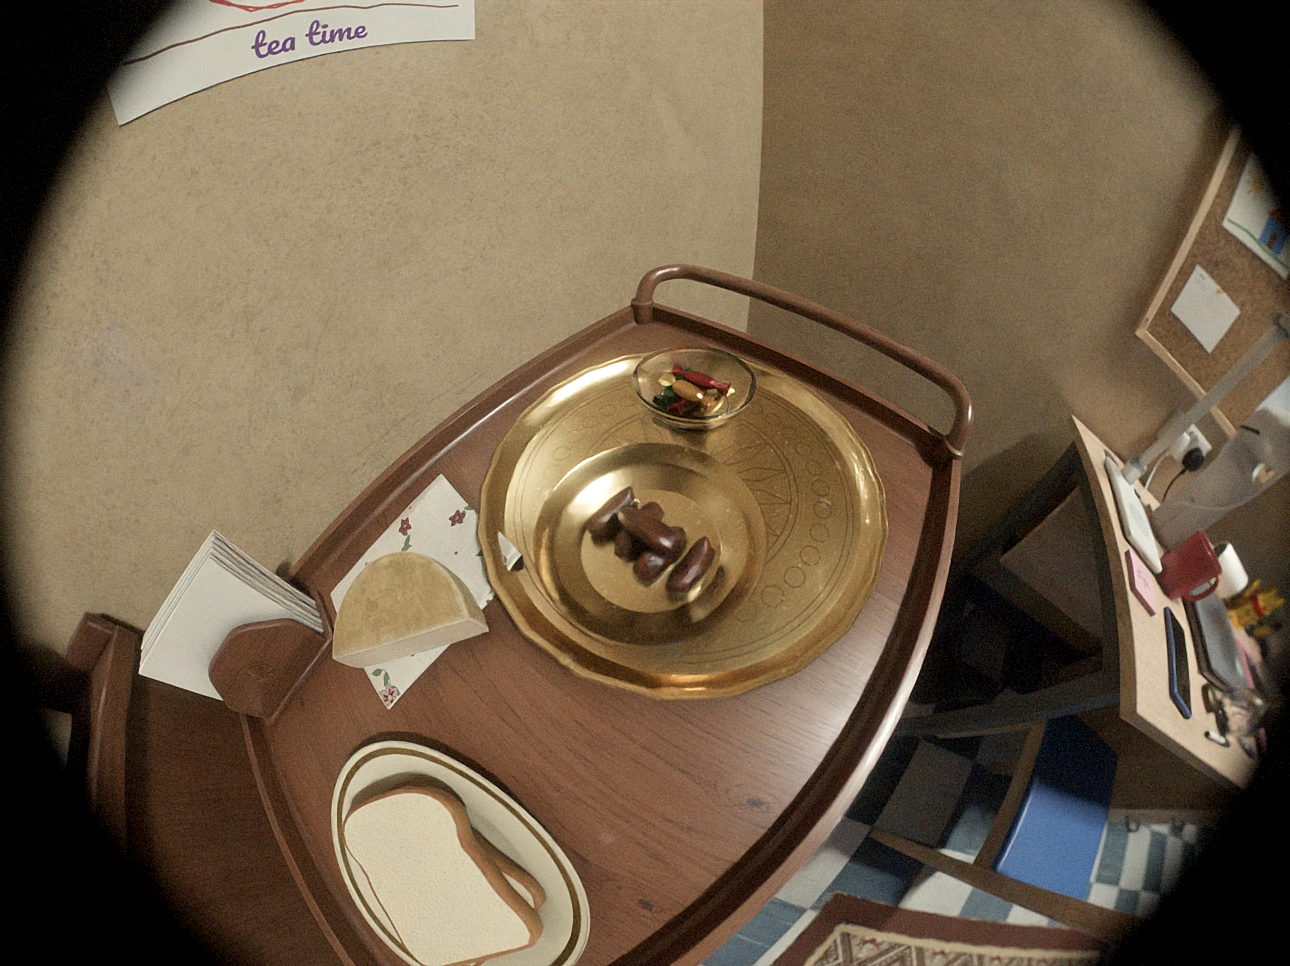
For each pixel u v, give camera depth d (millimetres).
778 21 212
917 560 206
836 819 85
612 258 420
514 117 189
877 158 363
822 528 229
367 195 140
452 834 69
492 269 296
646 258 469
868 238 507
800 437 287
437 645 166
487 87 143
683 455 245
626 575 206
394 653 151
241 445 129
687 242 518
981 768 368
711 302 680
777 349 345
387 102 91
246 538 145
